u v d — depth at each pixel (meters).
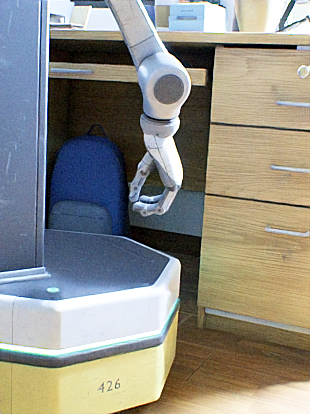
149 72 1.030
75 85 2.432
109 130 2.397
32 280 1.197
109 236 1.565
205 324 1.714
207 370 1.460
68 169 2.221
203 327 1.703
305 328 1.586
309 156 1.495
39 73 1.142
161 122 1.070
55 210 2.229
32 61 1.129
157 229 2.472
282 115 1.508
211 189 1.612
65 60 2.393
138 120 2.339
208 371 1.455
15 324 1.094
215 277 1.643
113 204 2.195
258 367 1.490
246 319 1.650
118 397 1.181
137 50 1.074
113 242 1.509
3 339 1.103
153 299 1.184
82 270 1.277
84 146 2.200
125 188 2.203
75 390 1.125
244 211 1.583
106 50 2.246
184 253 2.429
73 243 1.481
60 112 2.408
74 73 1.729
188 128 2.260
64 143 2.245
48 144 2.364
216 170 1.599
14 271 1.184
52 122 2.369
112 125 2.389
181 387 1.371
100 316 1.126
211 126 1.587
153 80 1.027
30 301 1.092
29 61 1.126
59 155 2.247
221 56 1.550
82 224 2.194
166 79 1.023
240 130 1.557
